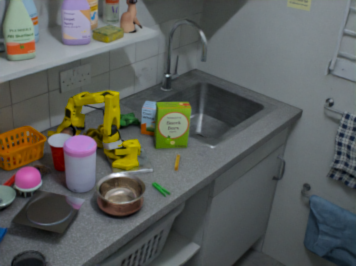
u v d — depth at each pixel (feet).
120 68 6.483
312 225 7.338
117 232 4.349
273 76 7.105
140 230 4.534
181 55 7.519
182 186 5.055
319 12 6.313
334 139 6.811
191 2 7.231
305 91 6.847
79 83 5.932
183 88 7.242
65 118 5.305
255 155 6.512
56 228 4.092
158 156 5.527
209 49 7.703
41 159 5.268
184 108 5.465
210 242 6.406
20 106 5.377
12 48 4.270
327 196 7.214
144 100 6.764
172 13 6.963
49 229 4.074
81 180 4.712
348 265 7.190
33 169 4.624
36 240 4.171
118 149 5.161
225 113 7.478
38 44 4.767
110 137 5.095
